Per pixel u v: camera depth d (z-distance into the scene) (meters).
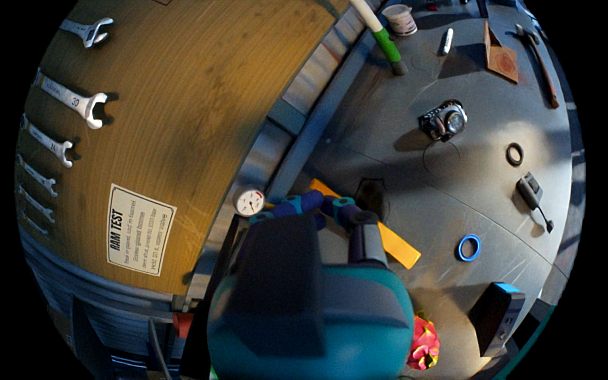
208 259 0.580
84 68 0.118
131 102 0.231
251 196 0.400
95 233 0.240
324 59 0.532
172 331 0.523
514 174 0.175
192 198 0.384
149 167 0.301
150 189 0.316
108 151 0.230
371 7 0.511
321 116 0.513
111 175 0.248
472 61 0.261
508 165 0.188
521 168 0.163
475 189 0.236
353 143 0.459
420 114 0.354
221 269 0.245
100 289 0.316
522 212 0.147
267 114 0.447
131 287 0.416
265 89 0.383
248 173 0.539
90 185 0.215
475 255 0.198
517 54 0.134
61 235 0.153
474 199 0.233
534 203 0.119
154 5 0.155
